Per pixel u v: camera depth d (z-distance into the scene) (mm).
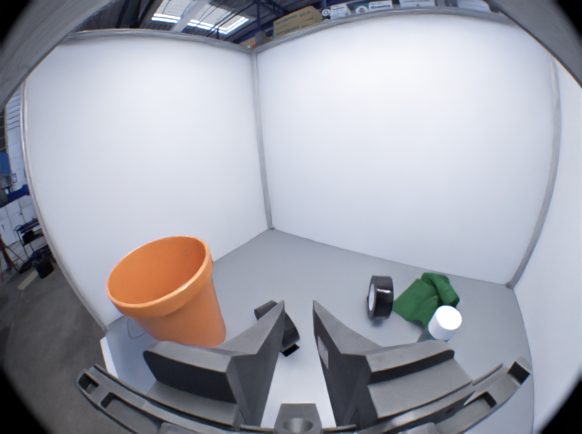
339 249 826
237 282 663
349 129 636
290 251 842
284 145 828
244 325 482
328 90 623
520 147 290
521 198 326
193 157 638
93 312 336
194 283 295
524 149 281
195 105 592
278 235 986
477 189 430
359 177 679
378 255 734
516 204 343
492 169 379
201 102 608
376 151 608
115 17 2884
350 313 500
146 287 394
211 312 362
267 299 582
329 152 716
